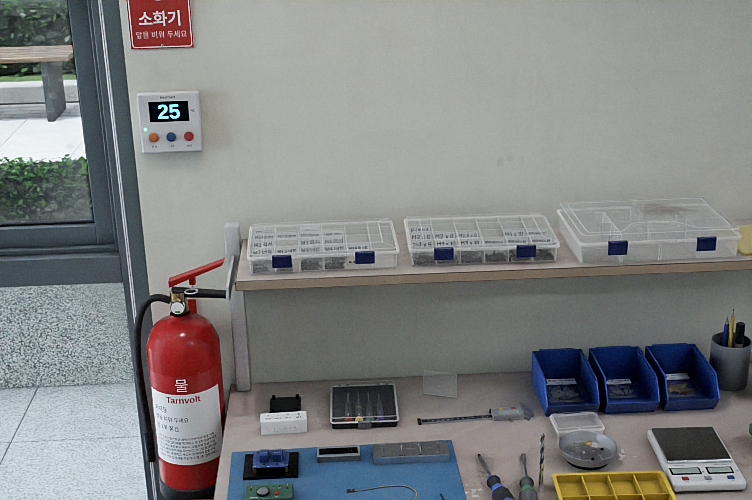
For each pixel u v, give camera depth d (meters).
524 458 2.027
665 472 1.965
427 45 2.111
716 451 1.999
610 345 2.363
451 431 2.141
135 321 2.173
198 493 2.244
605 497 1.895
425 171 2.202
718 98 2.178
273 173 2.187
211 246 2.236
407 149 2.183
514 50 2.123
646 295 2.325
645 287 2.318
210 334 2.174
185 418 2.182
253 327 2.305
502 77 2.141
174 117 2.117
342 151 2.178
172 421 2.188
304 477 1.995
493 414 2.175
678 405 2.181
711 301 2.338
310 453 2.072
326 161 2.184
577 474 1.953
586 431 2.072
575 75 2.147
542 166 2.210
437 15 2.092
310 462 2.042
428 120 2.164
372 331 2.322
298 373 2.349
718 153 2.220
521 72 2.139
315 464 2.036
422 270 2.047
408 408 2.230
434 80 2.136
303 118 2.150
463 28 2.103
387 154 2.185
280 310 2.294
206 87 2.118
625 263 2.056
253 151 2.169
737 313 2.351
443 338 2.337
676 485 1.916
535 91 2.154
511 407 2.197
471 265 2.065
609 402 2.219
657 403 2.169
